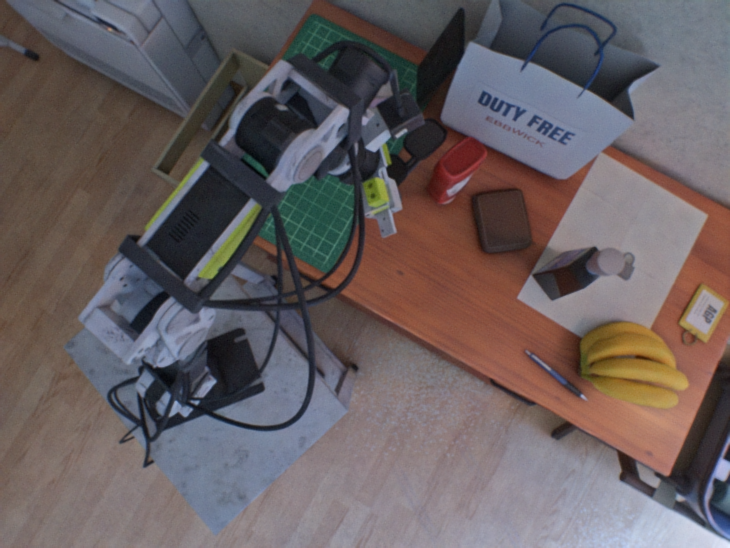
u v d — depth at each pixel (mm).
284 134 363
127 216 1608
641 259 792
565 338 772
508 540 1447
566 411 755
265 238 796
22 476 1478
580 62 647
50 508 1463
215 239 381
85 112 1668
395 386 1520
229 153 379
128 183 1626
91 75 1690
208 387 705
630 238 797
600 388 701
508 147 774
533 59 692
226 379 787
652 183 812
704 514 881
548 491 1469
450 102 735
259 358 802
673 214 804
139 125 1659
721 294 783
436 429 1499
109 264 381
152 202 1616
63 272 1579
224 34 1280
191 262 382
